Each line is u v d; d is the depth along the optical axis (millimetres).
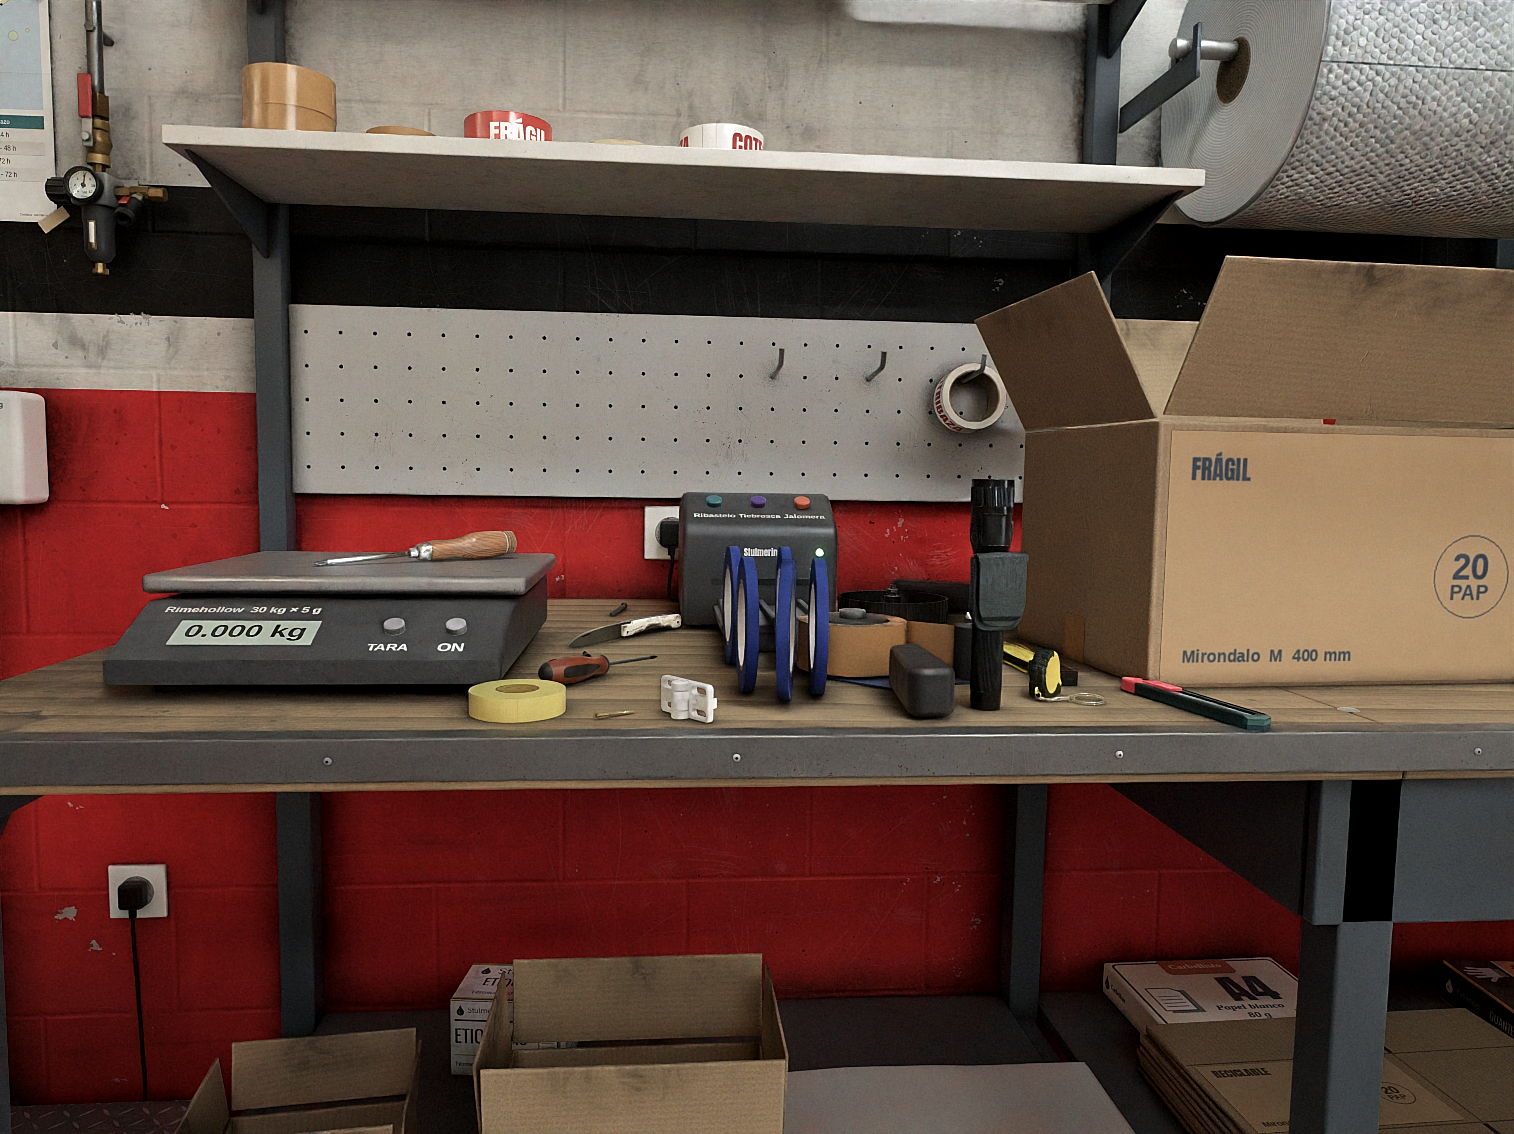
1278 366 917
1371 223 1383
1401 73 1199
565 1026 1241
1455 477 988
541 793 1615
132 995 1586
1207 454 950
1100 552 1054
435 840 1606
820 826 1658
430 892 1613
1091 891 1708
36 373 1497
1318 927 880
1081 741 787
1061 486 1144
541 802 1616
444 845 1608
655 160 1245
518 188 1364
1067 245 1612
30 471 1445
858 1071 1451
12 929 1562
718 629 1294
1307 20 1214
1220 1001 1574
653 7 1528
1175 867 1718
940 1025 1589
